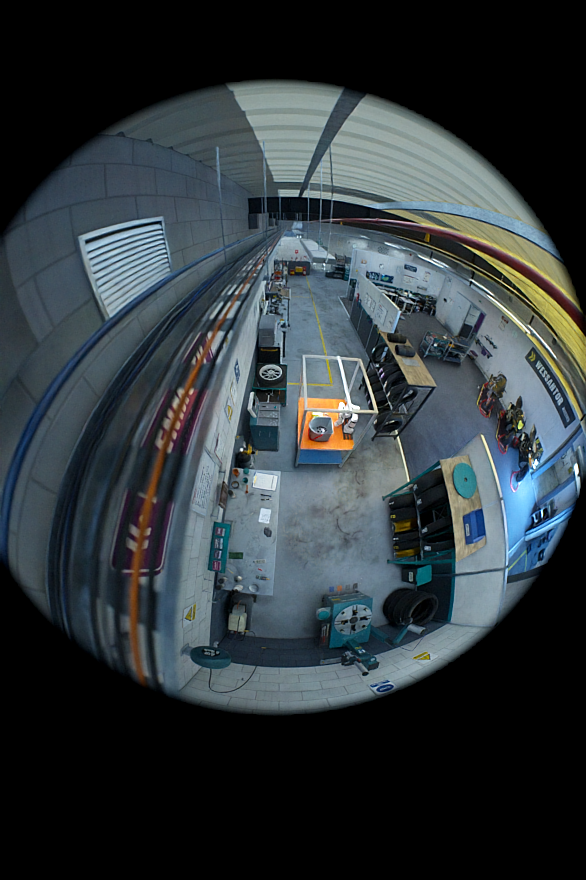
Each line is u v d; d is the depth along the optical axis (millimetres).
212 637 1011
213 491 1842
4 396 150
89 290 421
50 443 320
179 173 583
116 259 485
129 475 278
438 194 666
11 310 99
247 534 2011
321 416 3212
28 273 142
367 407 4355
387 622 1349
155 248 703
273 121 256
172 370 448
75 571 114
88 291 418
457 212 676
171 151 381
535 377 2391
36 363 266
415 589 1669
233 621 1342
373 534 2570
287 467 3502
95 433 436
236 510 2212
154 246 696
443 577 1265
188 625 749
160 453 304
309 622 1625
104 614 85
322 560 2378
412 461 3386
